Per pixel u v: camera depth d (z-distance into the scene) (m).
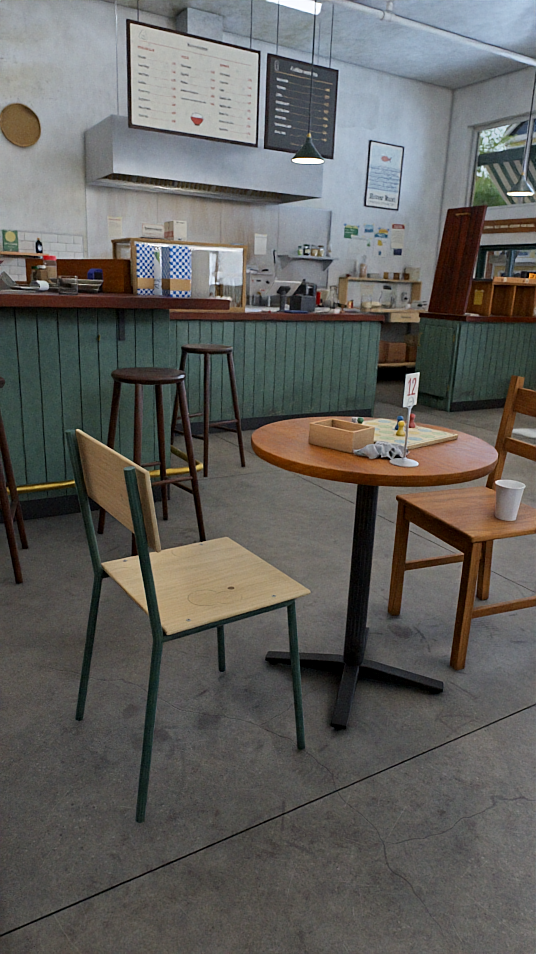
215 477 3.918
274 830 1.403
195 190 6.649
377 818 1.446
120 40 6.023
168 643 2.110
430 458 1.601
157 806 1.455
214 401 4.987
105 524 3.104
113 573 1.575
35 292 2.949
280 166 6.246
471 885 1.290
